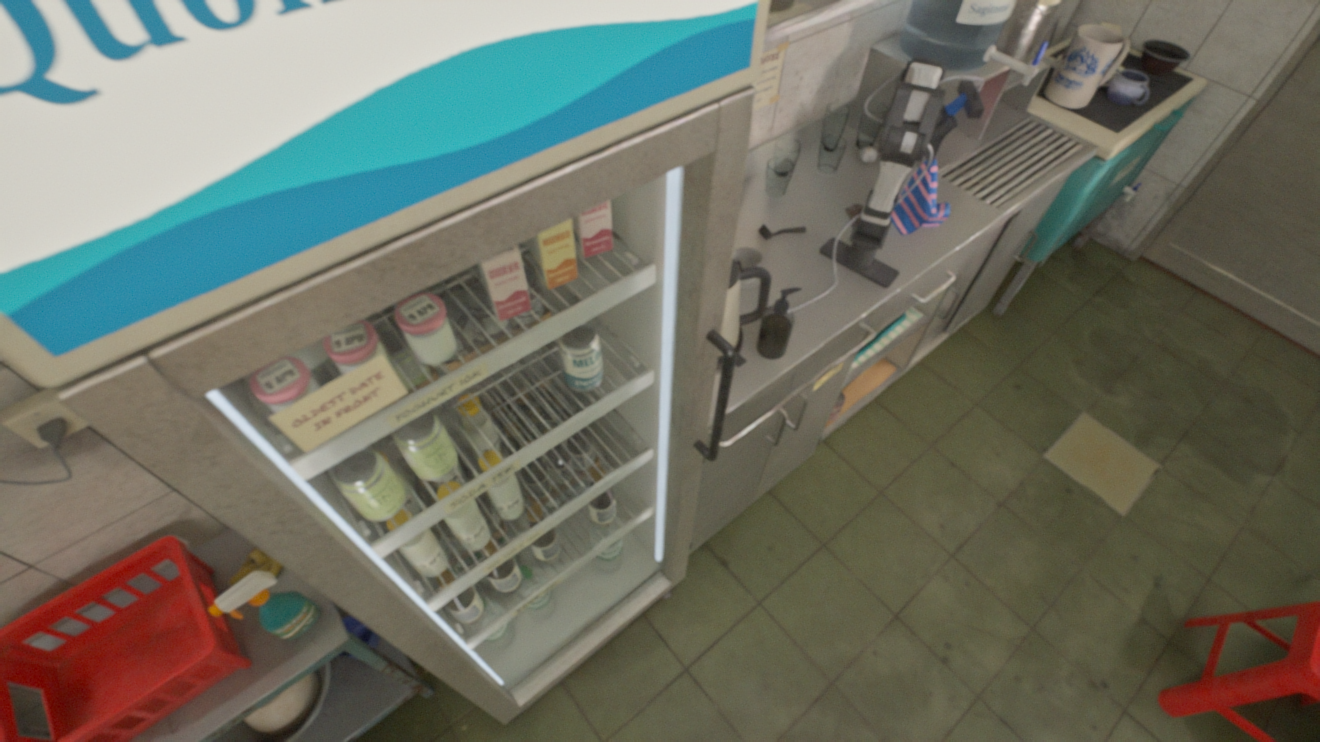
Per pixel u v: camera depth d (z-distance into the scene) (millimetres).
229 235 362
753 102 601
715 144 608
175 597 1239
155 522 1208
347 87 352
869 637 1825
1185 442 2266
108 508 1120
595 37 437
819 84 1708
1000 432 2273
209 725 1108
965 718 1698
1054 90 2072
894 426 2278
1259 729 1691
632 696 1716
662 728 1669
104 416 385
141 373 383
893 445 2228
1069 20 2561
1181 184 2563
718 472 1505
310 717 1450
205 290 374
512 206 491
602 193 548
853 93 1849
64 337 339
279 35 315
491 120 427
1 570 1058
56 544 1097
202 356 402
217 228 355
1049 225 2230
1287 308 2540
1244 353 2541
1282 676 1437
